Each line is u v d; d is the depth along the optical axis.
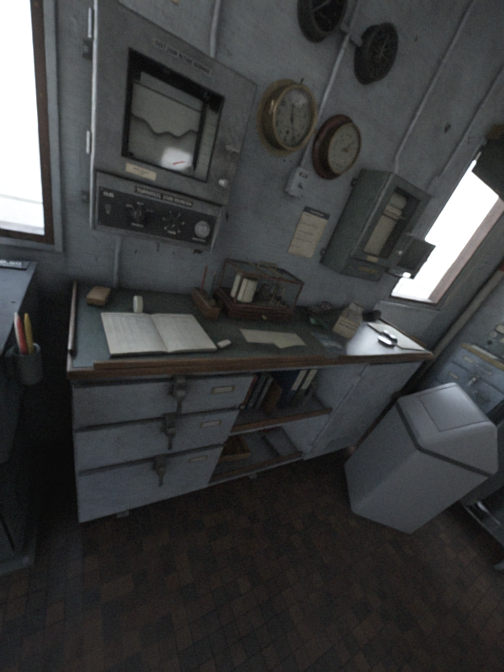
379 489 1.341
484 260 2.059
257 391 1.180
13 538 0.850
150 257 0.990
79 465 0.791
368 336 1.380
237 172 0.939
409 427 1.271
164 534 1.134
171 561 1.060
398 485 1.297
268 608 1.020
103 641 0.828
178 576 1.025
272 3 0.713
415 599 1.192
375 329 1.510
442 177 1.304
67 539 1.020
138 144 0.683
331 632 1.010
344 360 1.056
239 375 0.869
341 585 1.158
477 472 1.152
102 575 0.962
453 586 1.289
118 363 0.626
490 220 1.822
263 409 1.273
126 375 0.653
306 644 0.960
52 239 0.824
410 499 1.325
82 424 0.725
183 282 1.106
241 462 1.437
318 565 1.202
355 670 0.936
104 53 0.526
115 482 0.920
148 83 0.622
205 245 0.883
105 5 0.490
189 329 0.865
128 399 0.718
